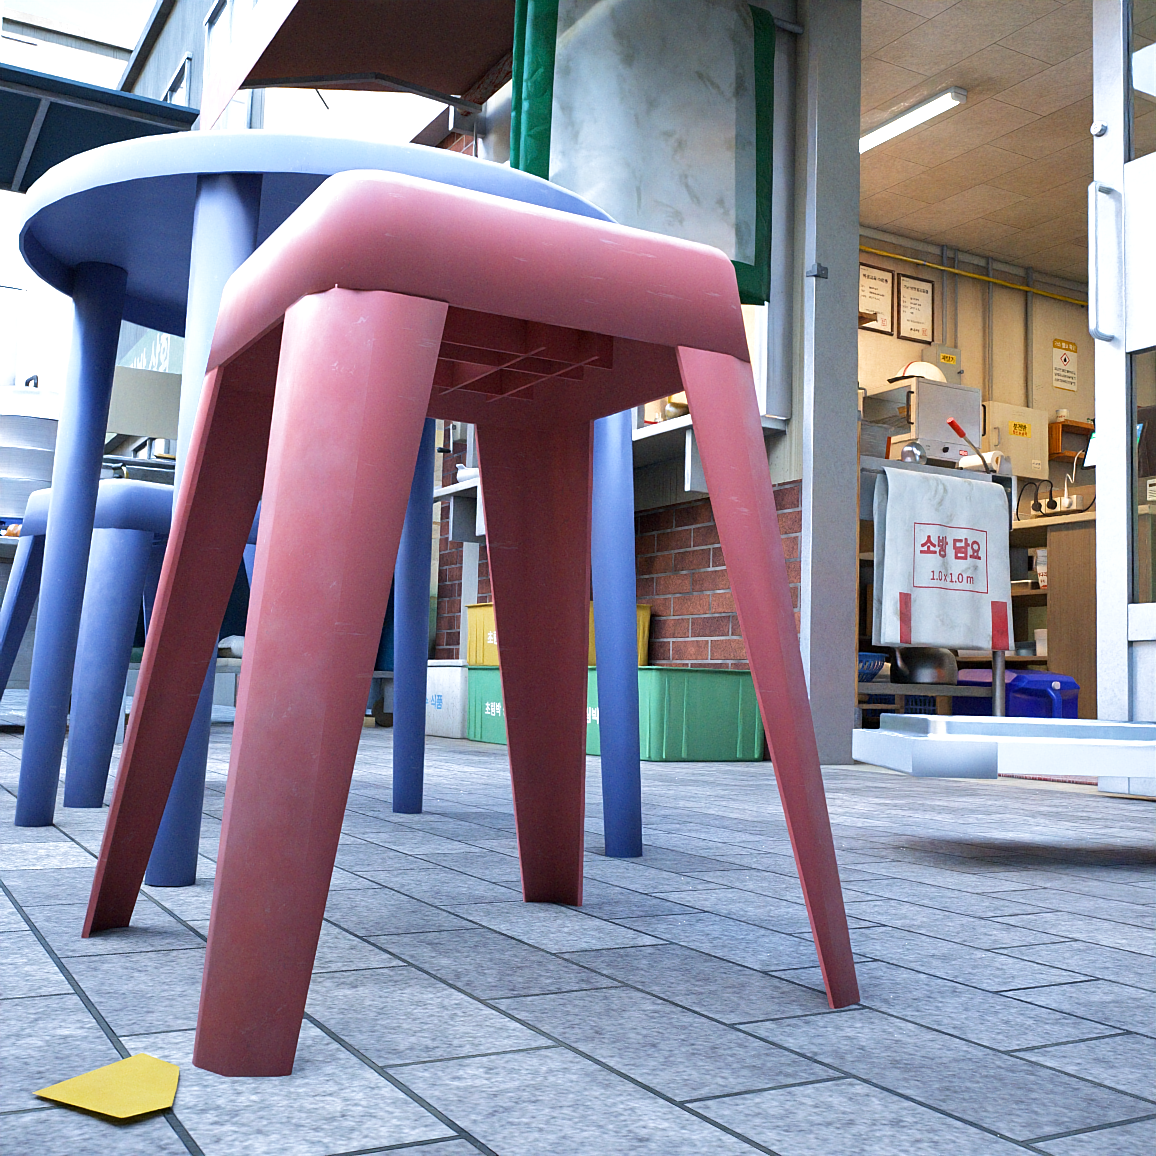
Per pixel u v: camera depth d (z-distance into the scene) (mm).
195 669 934
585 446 1010
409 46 4762
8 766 2454
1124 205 2549
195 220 1198
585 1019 702
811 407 3419
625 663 1403
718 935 957
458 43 4805
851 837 1651
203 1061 593
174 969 793
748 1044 662
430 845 1441
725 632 3687
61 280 1554
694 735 3324
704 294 797
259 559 675
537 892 1080
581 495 1020
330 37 4577
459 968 819
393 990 755
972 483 3736
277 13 3956
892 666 3912
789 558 3458
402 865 1276
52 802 1521
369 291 686
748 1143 516
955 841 1640
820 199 3472
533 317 732
